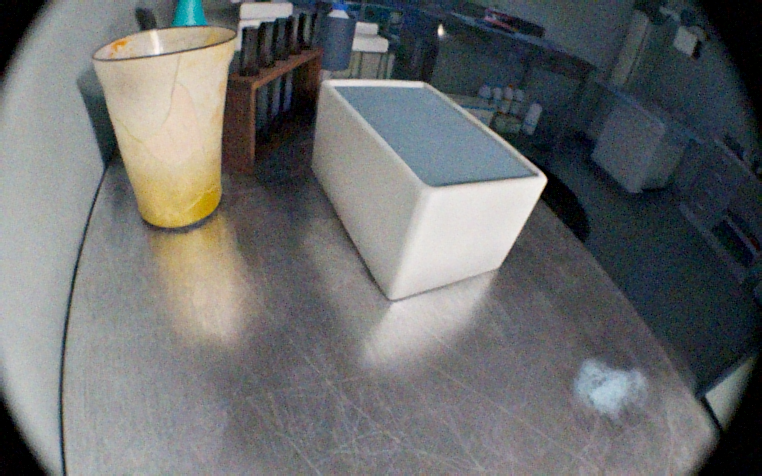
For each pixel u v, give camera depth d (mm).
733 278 2015
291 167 406
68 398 163
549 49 1590
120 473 143
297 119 480
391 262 270
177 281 263
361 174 290
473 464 198
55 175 226
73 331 201
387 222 265
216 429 188
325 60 680
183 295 255
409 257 256
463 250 283
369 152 270
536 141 2155
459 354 264
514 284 331
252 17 659
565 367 266
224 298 262
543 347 280
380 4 1367
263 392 215
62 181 242
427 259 268
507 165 279
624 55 2344
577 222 867
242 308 260
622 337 300
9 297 137
